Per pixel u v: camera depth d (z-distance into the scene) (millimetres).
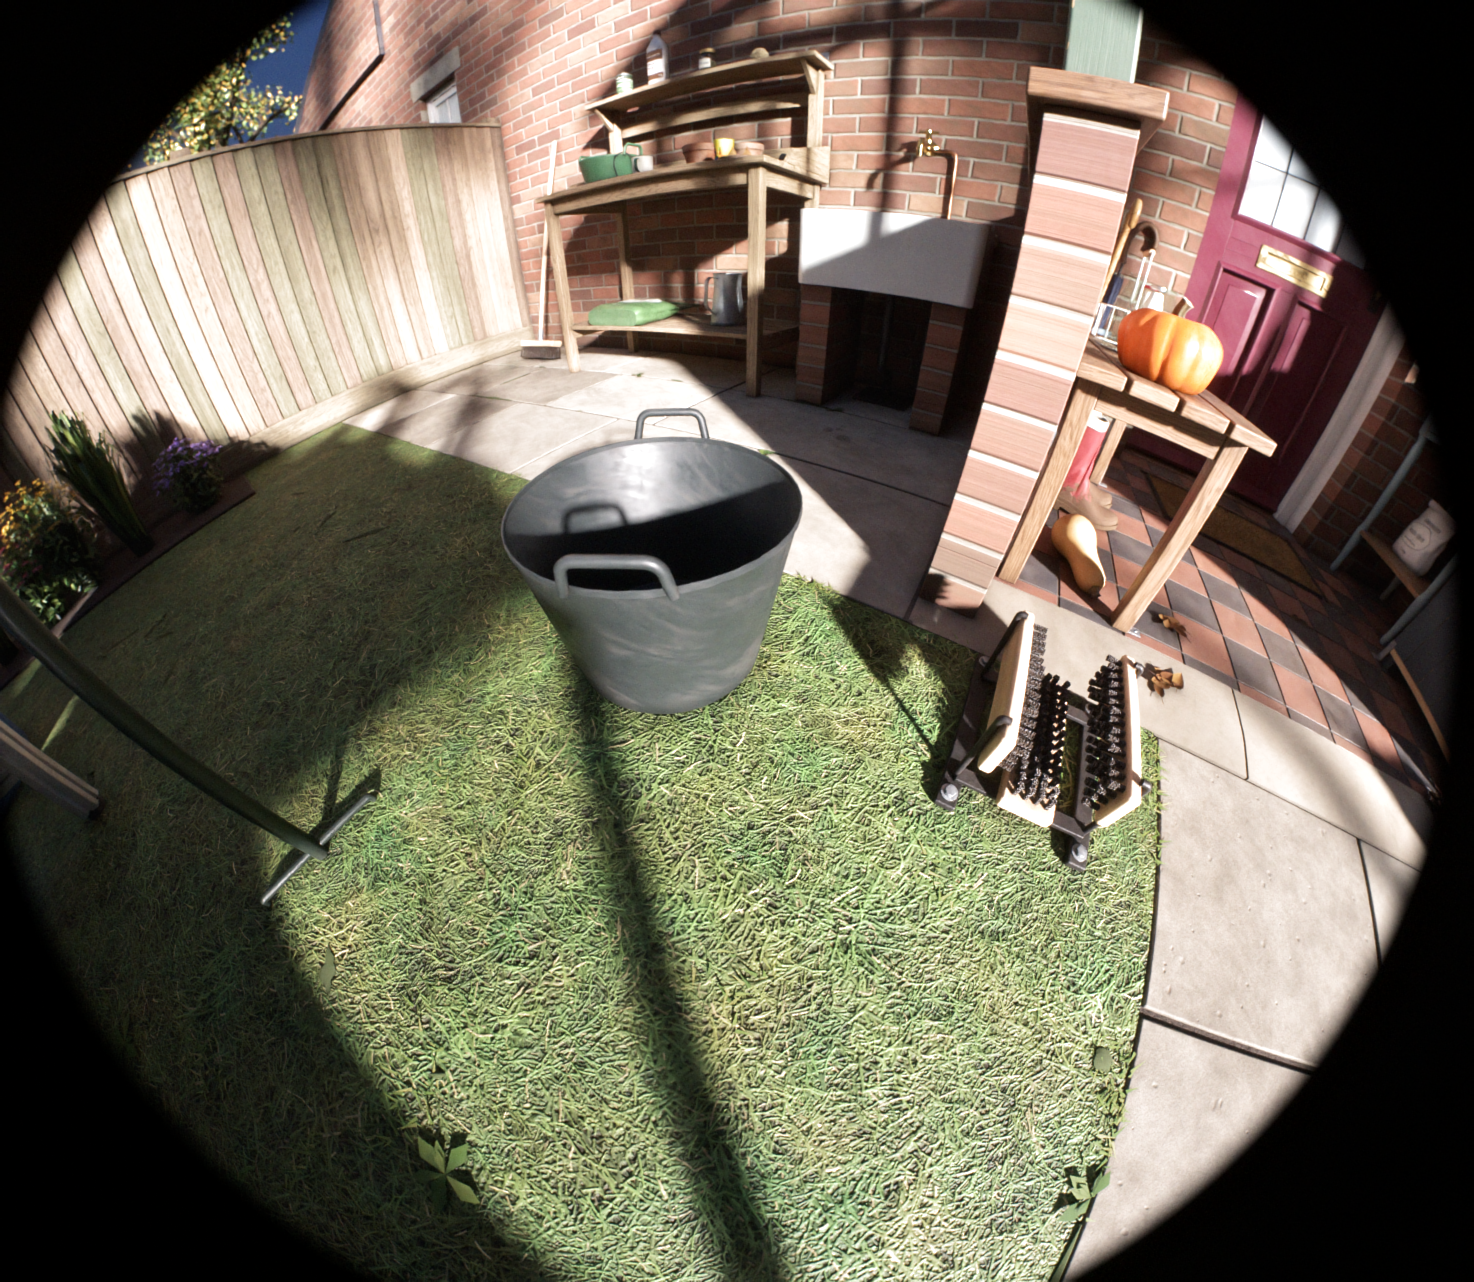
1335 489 839
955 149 1033
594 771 573
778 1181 248
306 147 1073
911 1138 265
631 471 703
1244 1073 206
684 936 428
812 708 640
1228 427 403
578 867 481
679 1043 348
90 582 927
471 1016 351
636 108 1417
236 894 394
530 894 455
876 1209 219
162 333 1005
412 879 453
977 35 710
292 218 1229
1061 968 360
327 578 899
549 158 1778
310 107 2046
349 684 671
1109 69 192
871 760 576
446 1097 286
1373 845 322
